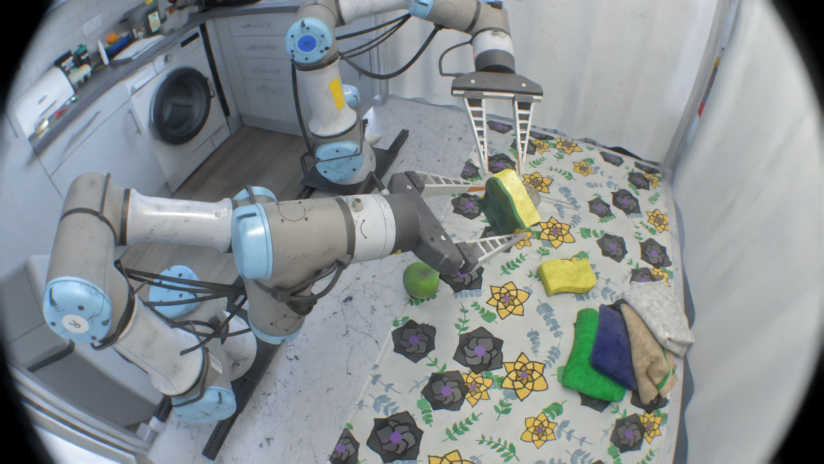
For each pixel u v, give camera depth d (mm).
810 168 318
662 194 903
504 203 425
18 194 932
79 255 230
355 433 558
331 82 603
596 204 877
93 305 221
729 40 591
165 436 520
